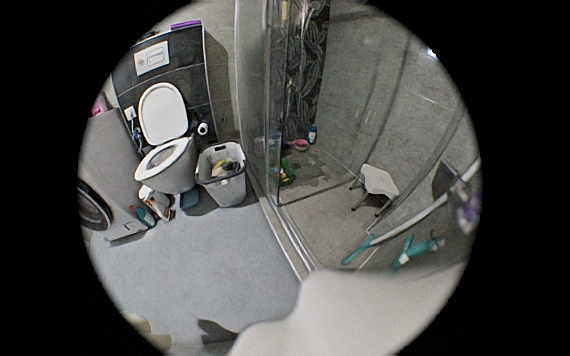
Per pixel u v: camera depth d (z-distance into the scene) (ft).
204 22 0.797
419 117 1.218
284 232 2.104
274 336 0.278
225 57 1.718
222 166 2.499
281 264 1.787
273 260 1.835
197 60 1.322
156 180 1.298
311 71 2.789
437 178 0.727
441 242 0.366
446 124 0.718
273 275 1.644
